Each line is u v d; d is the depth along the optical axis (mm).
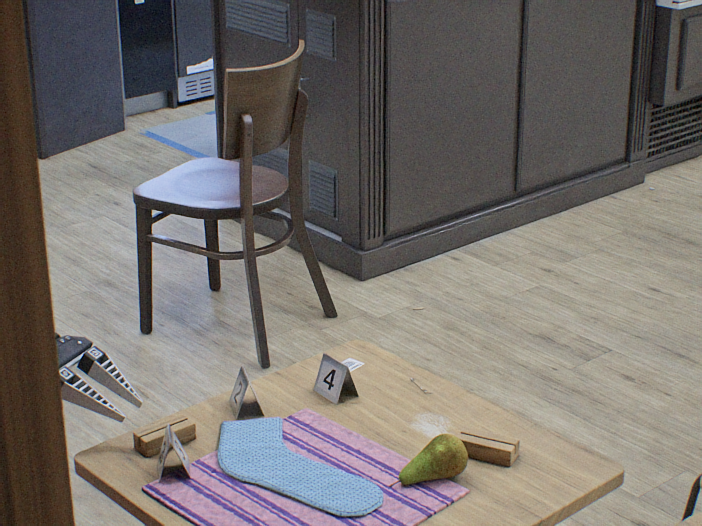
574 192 5062
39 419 354
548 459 2042
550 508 1921
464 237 4734
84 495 3303
